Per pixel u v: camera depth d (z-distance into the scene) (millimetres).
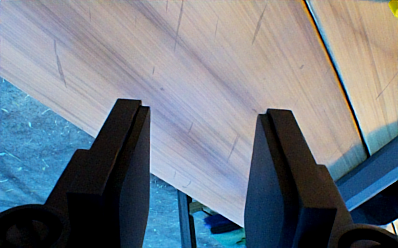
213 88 282
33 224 52
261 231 76
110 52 242
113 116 79
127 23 224
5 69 241
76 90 267
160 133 323
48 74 251
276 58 263
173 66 259
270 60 264
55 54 237
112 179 61
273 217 66
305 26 240
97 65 250
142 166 83
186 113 304
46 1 203
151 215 2641
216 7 222
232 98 294
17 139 1737
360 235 56
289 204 59
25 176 2031
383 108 327
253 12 227
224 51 252
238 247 2127
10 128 1661
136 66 255
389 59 273
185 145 342
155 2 214
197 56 253
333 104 315
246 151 363
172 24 229
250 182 95
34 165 1944
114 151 67
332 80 288
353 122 342
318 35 250
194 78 271
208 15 226
